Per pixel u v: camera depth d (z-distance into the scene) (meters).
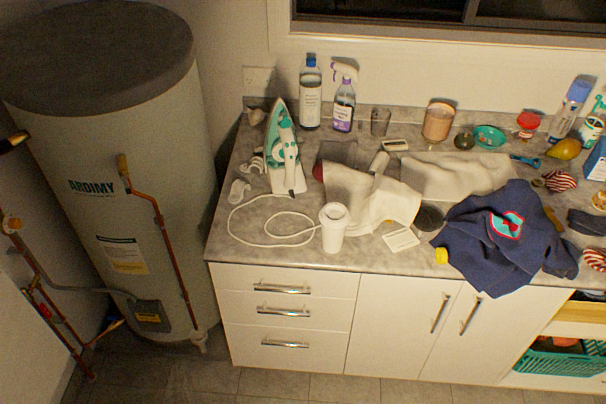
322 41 1.550
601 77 1.590
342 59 1.607
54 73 1.150
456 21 1.590
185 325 1.950
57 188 1.382
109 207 1.378
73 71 1.157
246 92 1.734
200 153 1.471
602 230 1.398
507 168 1.598
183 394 1.960
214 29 1.559
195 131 1.402
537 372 1.916
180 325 1.937
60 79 1.134
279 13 1.487
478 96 1.678
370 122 1.673
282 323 1.625
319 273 1.382
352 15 1.600
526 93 1.655
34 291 1.619
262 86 1.683
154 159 1.310
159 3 1.507
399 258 1.340
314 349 1.758
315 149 1.643
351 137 1.691
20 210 1.515
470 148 1.630
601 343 1.985
